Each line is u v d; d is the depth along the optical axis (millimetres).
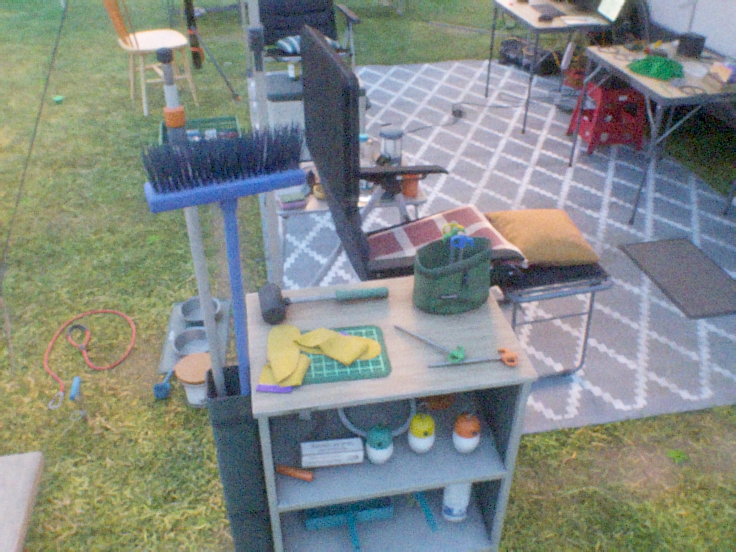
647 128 4454
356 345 1482
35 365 2528
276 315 1551
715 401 2377
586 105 4772
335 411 1773
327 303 1638
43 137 4289
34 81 5186
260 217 3438
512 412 1563
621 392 2415
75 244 3220
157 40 4540
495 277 2151
